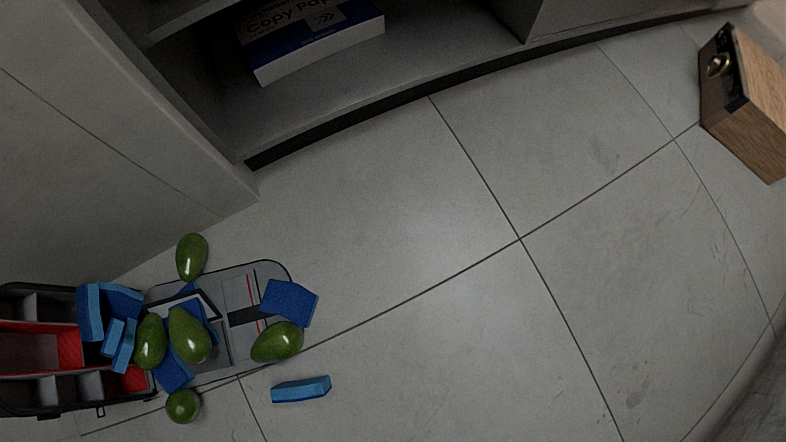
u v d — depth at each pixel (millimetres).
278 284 536
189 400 433
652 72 797
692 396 488
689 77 806
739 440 372
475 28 629
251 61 530
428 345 549
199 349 424
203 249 563
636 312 560
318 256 603
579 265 597
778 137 543
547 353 540
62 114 230
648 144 701
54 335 357
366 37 604
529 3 534
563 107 729
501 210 637
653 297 569
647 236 616
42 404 266
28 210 283
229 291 548
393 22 631
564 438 482
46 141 238
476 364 537
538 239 615
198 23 561
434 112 715
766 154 608
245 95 565
